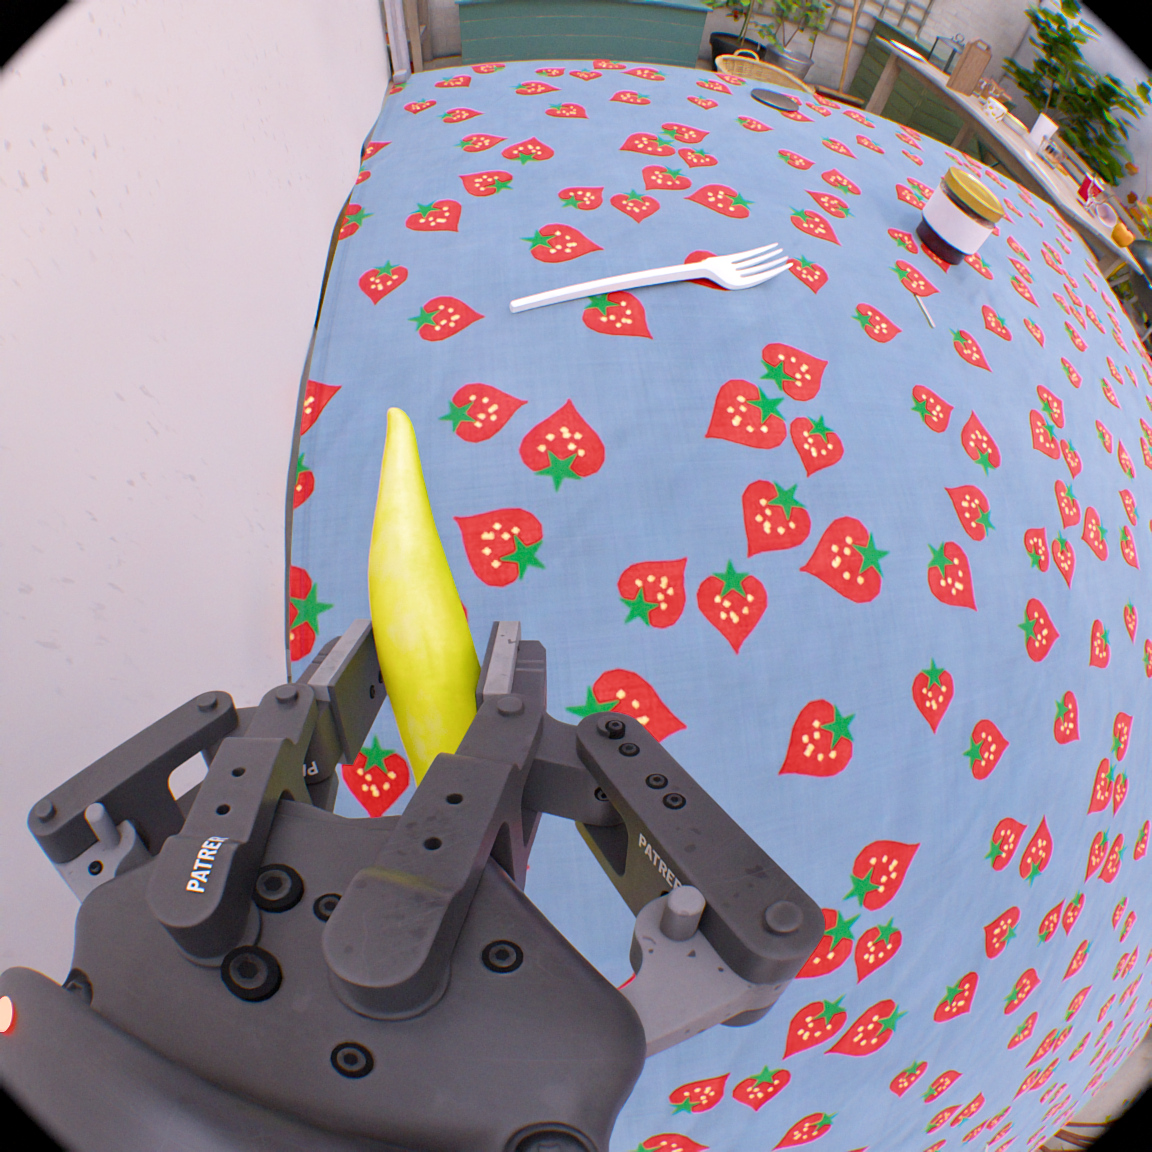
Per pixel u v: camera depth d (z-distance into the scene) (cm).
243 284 22.1
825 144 44.7
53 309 8.8
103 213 9.5
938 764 27.8
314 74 22.8
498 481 30.8
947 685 29.1
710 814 7.4
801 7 132.0
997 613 30.6
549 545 30.0
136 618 14.8
